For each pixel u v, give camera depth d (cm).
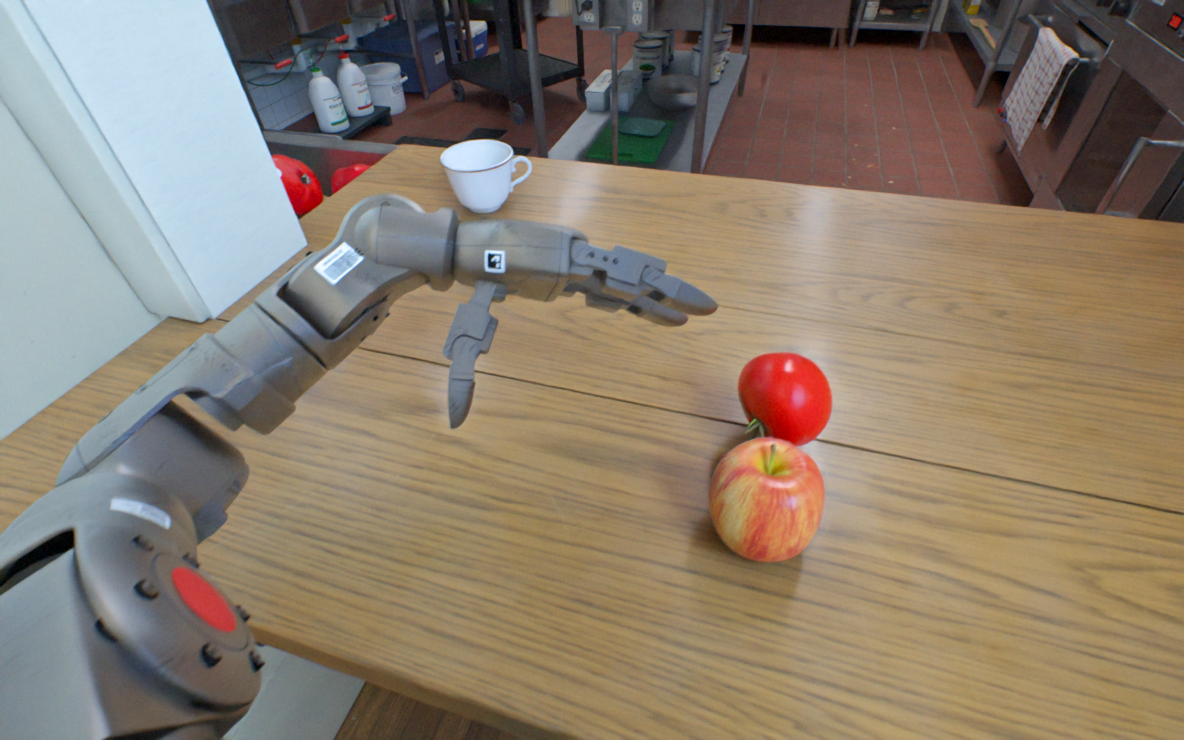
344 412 49.6
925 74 383.6
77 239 54.1
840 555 38.6
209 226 58.0
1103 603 35.7
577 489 43.1
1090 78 198.0
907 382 50.2
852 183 272.0
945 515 40.5
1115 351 52.3
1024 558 38.0
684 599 36.7
